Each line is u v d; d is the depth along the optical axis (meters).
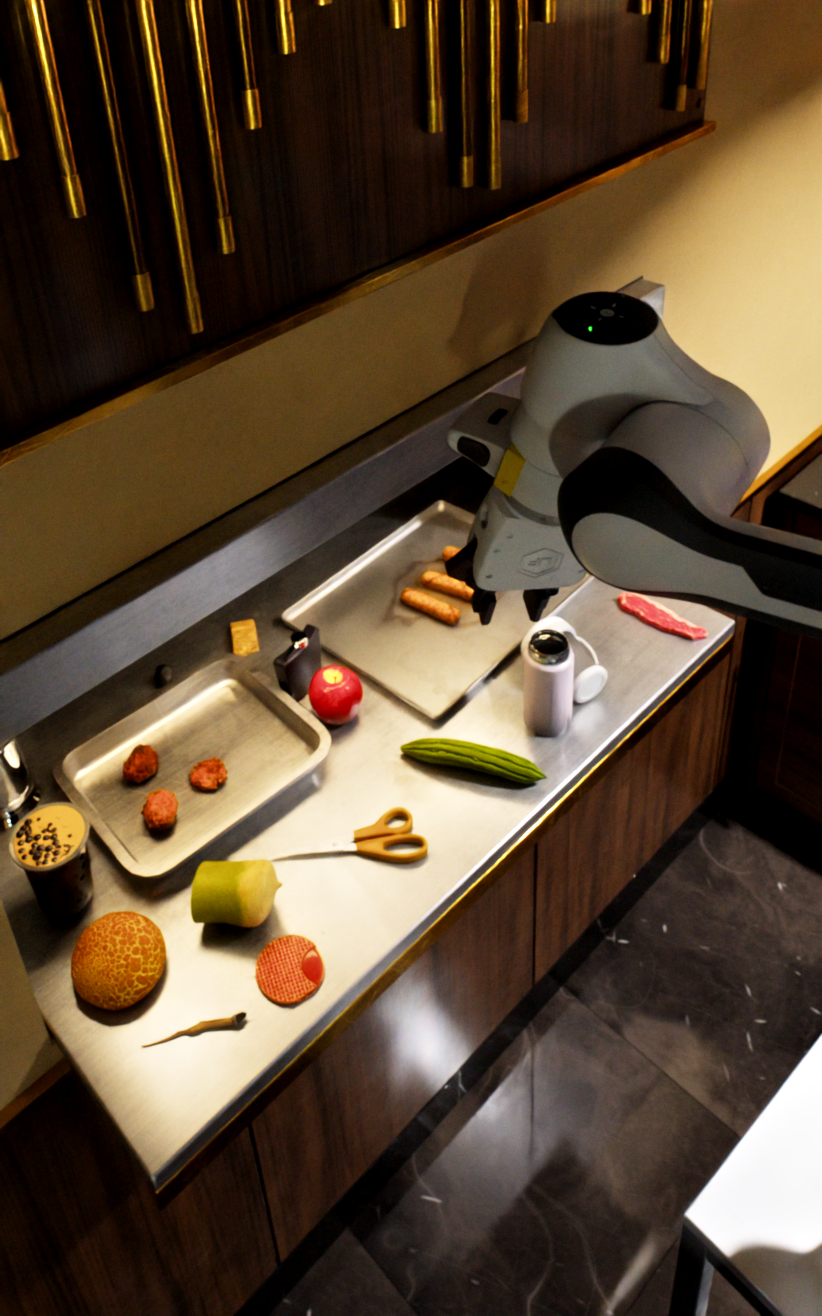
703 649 1.574
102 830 1.349
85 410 0.908
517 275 1.316
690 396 0.726
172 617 1.043
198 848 1.312
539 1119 1.922
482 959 1.839
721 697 2.231
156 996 1.193
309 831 1.364
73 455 0.954
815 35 1.638
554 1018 2.075
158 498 1.037
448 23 1.075
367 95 1.032
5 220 0.821
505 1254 1.751
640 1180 1.823
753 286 1.764
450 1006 1.811
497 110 1.142
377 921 1.245
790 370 1.976
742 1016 2.044
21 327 0.859
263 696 1.554
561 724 1.449
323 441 1.172
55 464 0.944
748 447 0.721
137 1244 1.394
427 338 1.237
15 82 0.792
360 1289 1.729
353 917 1.253
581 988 2.121
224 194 0.933
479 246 1.249
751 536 0.645
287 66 0.956
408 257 1.134
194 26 0.863
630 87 1.322
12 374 0.867
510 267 1.302
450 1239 1.776
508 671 1.574
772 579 0.638
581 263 1.403
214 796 1.425
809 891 2.253
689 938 2.189
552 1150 1.876
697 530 0.653
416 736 1.483
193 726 1.538
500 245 1.275
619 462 0.686
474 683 1.536
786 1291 0.934
